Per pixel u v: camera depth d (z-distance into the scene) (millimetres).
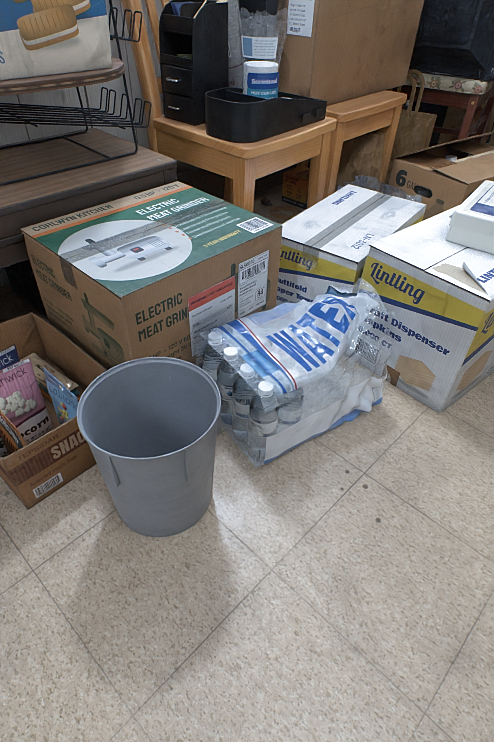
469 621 799
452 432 1117
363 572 856
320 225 1307
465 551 892
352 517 939
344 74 1575
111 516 927
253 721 687
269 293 1202
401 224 1325
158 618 788
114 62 1087
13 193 1076
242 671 734
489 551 894
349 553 882
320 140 1480
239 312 1145
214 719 688
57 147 1332
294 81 1511
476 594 833
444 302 1015
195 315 1030
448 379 1091
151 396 928
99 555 867
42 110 1253
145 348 967
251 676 729
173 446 1020
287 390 909
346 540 902
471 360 1076
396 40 1697
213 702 703
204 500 896
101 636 766
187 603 807
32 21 893
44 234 1033
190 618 789
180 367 878
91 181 1146
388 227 1308
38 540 886
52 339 1166
